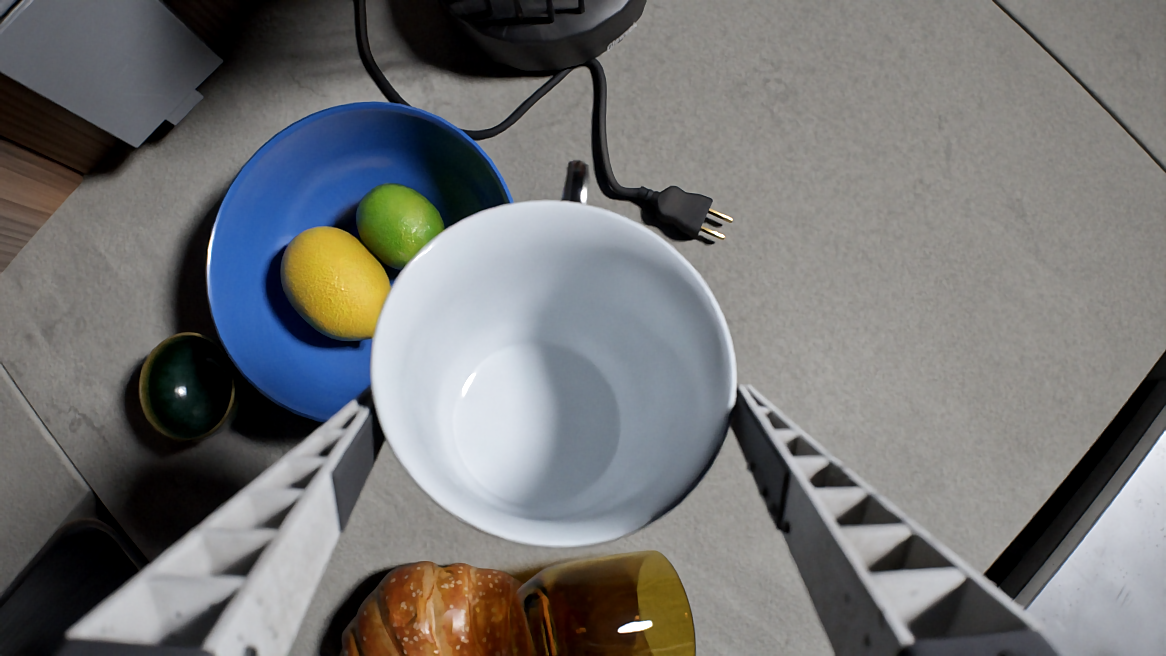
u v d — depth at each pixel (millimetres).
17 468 425
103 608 84
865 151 435
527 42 401
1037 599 375
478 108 443
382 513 418
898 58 442
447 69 447
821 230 431
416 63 448
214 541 104
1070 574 376
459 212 418
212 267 375
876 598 93
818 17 445
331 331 383
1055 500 1297
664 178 436
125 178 444
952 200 431
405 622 362
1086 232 427
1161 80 437
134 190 443
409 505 418
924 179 433
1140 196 429
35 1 280
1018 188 431
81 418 428
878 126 437
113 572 524
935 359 421
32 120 376
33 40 293
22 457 426
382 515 418
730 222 425
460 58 447
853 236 430
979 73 440
